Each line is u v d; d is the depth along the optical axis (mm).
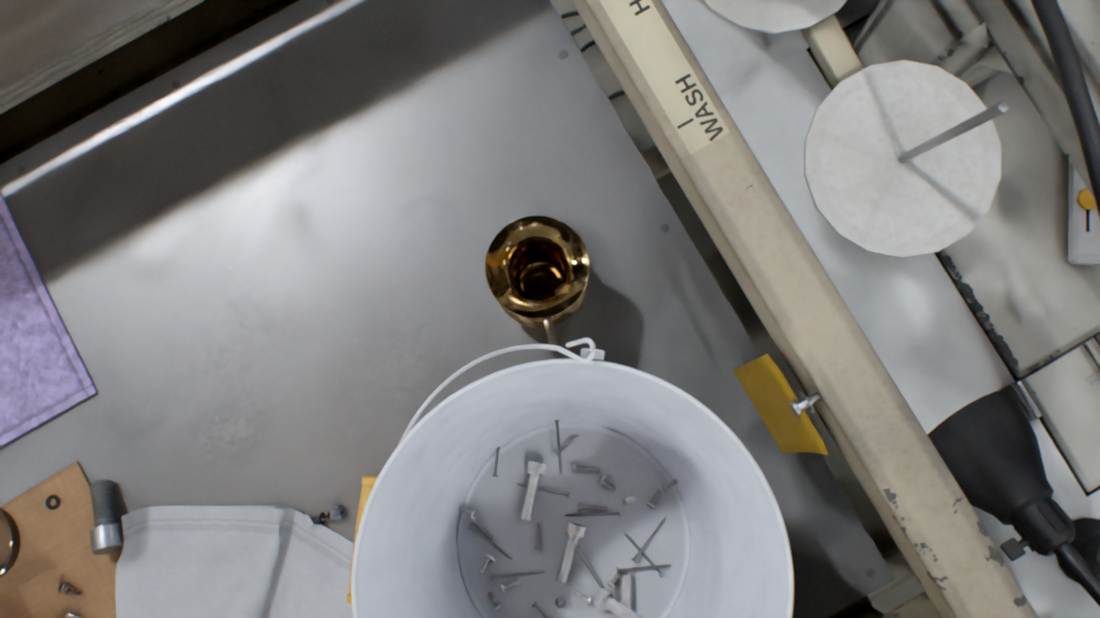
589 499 913
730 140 659
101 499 911
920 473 628
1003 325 903
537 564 907
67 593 919
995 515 731
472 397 699
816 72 942
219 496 930
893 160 653
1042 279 907
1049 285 906
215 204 965
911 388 902
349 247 956
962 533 623
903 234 652
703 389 928
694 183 659
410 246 954
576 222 952
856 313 912
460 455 821
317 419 936
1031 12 686
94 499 914
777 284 646
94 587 919
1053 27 593
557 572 906
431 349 941
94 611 916
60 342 948
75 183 972
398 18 983
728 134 660
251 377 943
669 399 698
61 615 917
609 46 681
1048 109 715
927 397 900
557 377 719
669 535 907
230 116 976
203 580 919
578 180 957
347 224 959
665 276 942
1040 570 878
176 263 959
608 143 960
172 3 923
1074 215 901
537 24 978
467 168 962
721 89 943
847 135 653
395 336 943
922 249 650
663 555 905
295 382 941
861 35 897
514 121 966
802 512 911
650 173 955
